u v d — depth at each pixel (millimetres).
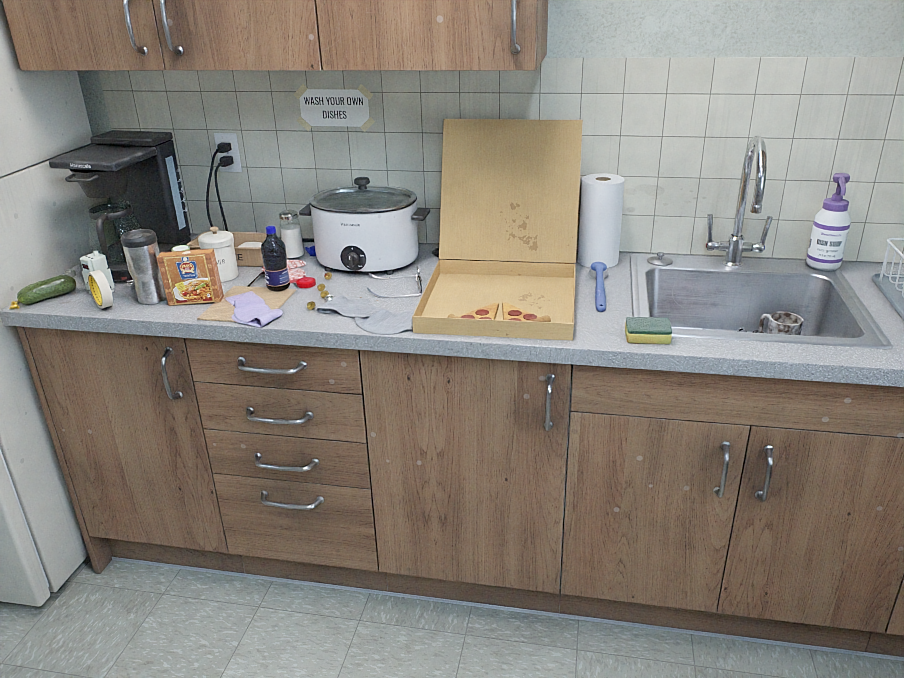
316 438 1949
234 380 1908
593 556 1946
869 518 1743
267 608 2205
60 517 2228
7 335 1980
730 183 2022
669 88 1944
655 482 1809
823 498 1742
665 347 1638
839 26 1816
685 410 1707
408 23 1692
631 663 2004
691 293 2054
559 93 2000
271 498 2066
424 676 1984
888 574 1802
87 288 1976
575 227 1964
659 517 1852
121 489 2159
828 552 1806
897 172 1932
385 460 1932
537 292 1912
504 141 1972
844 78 1859
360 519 2039
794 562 1837
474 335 1709
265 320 1777
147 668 2028
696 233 2099
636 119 1993
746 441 1713
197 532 2180
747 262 2060
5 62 1915
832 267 1976
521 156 1969
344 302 1867
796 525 1789
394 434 1890
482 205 1995
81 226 2237
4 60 1911
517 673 1985
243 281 2034
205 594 2259
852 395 1615
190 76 2168
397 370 1803
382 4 1684
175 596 2255
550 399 1712
